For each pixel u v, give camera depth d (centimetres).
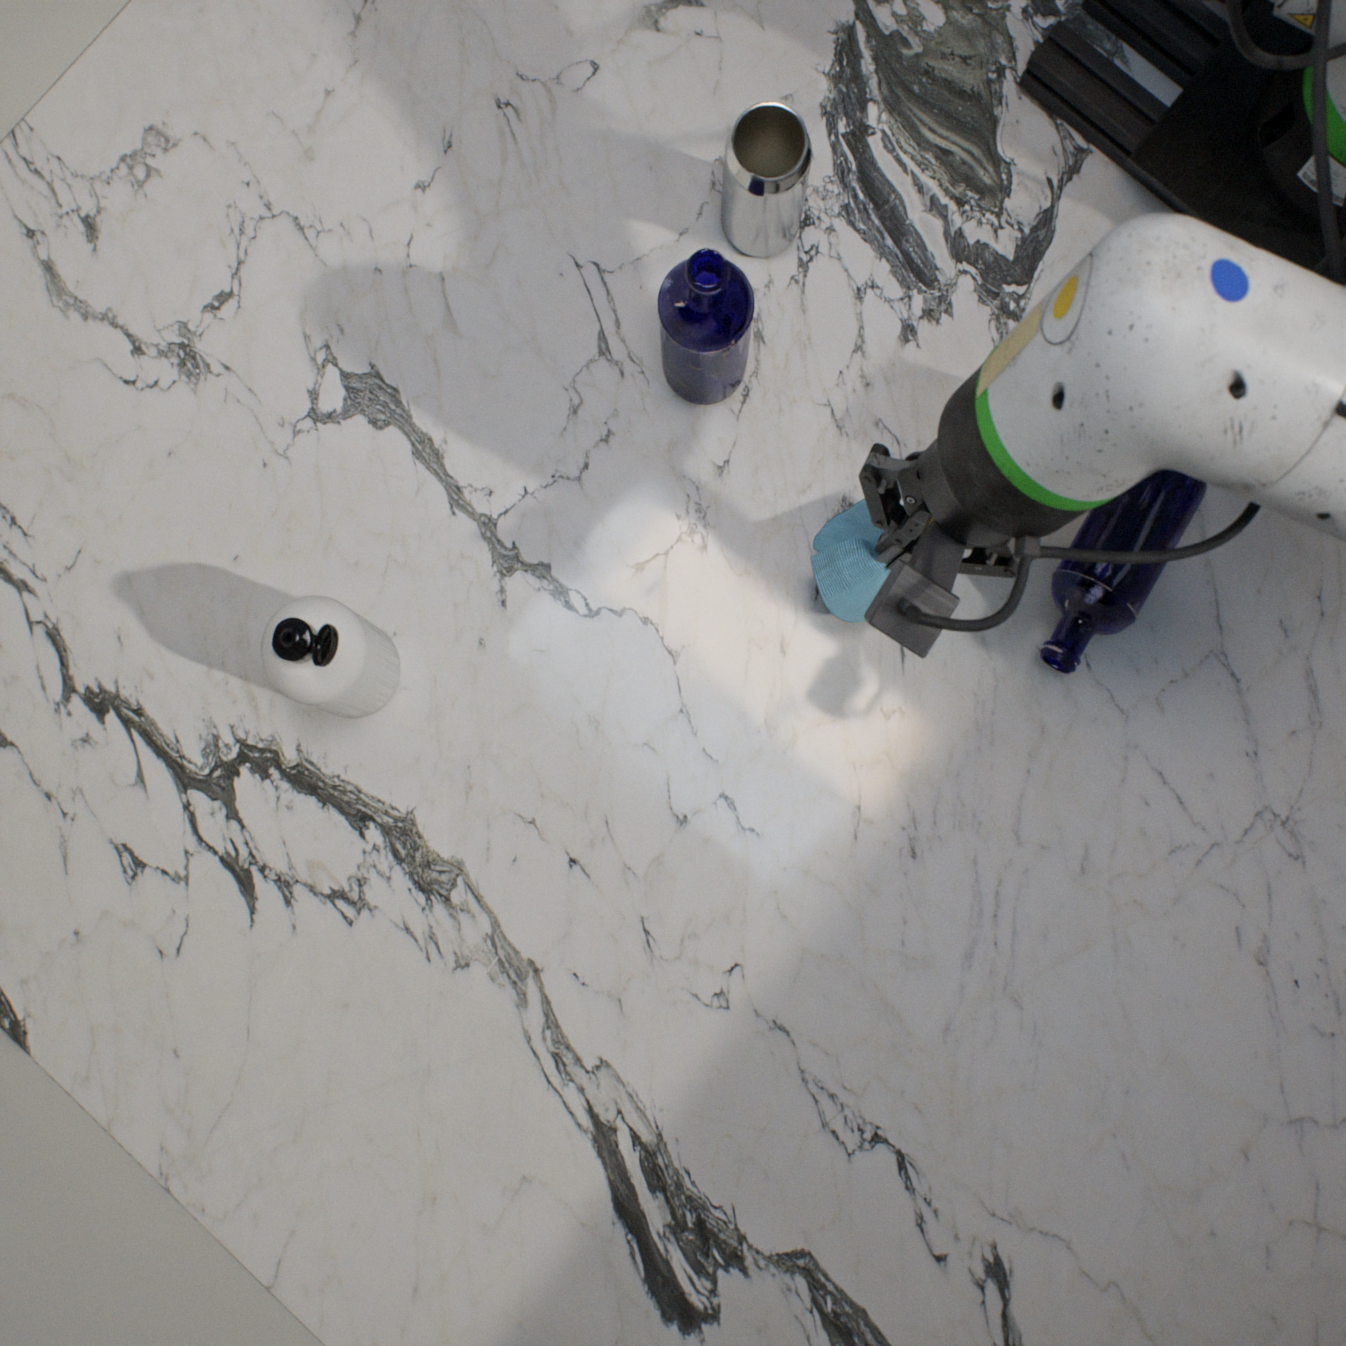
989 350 101.7
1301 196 96.2
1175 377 56.6
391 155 103.9
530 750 97.9
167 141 104.2
